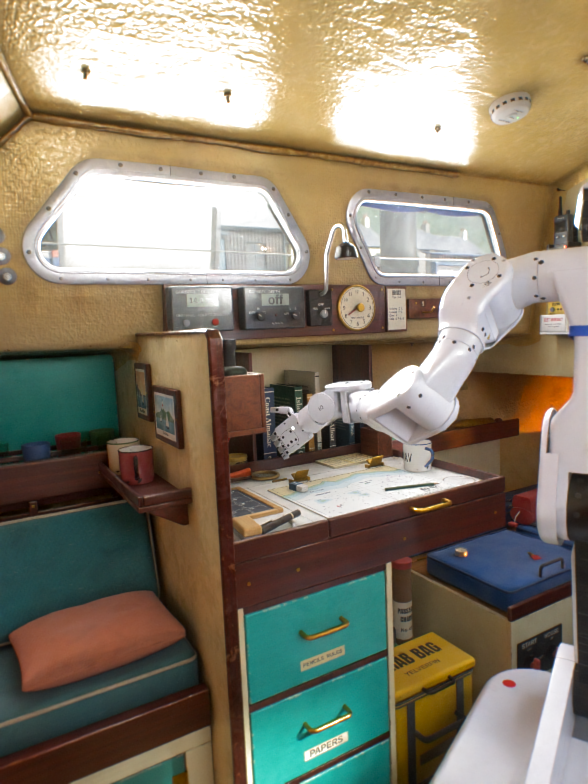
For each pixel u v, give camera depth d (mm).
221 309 1464
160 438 1284
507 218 1989
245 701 1097
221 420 1024
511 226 2008
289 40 1128
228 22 1057
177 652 1194
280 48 1148
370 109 1417
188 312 1420
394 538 1262
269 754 1134
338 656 1206
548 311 2037
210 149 1414
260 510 1294
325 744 1205
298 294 1578
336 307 1694
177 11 1014
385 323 1806
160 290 1433
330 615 1187
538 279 1088
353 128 1486
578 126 1682
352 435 1862
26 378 1556
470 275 1128
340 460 1743
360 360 1902
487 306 1104
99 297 1361
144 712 1102
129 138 1314
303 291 1586
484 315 1103
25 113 1184
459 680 1484
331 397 1382
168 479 1300
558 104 1532
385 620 1267
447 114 1498
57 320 1325
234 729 1084
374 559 1236
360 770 1261
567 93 1480
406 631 1757
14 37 1012
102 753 1063
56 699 1063
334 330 1695
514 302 1132
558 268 1066
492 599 1566
